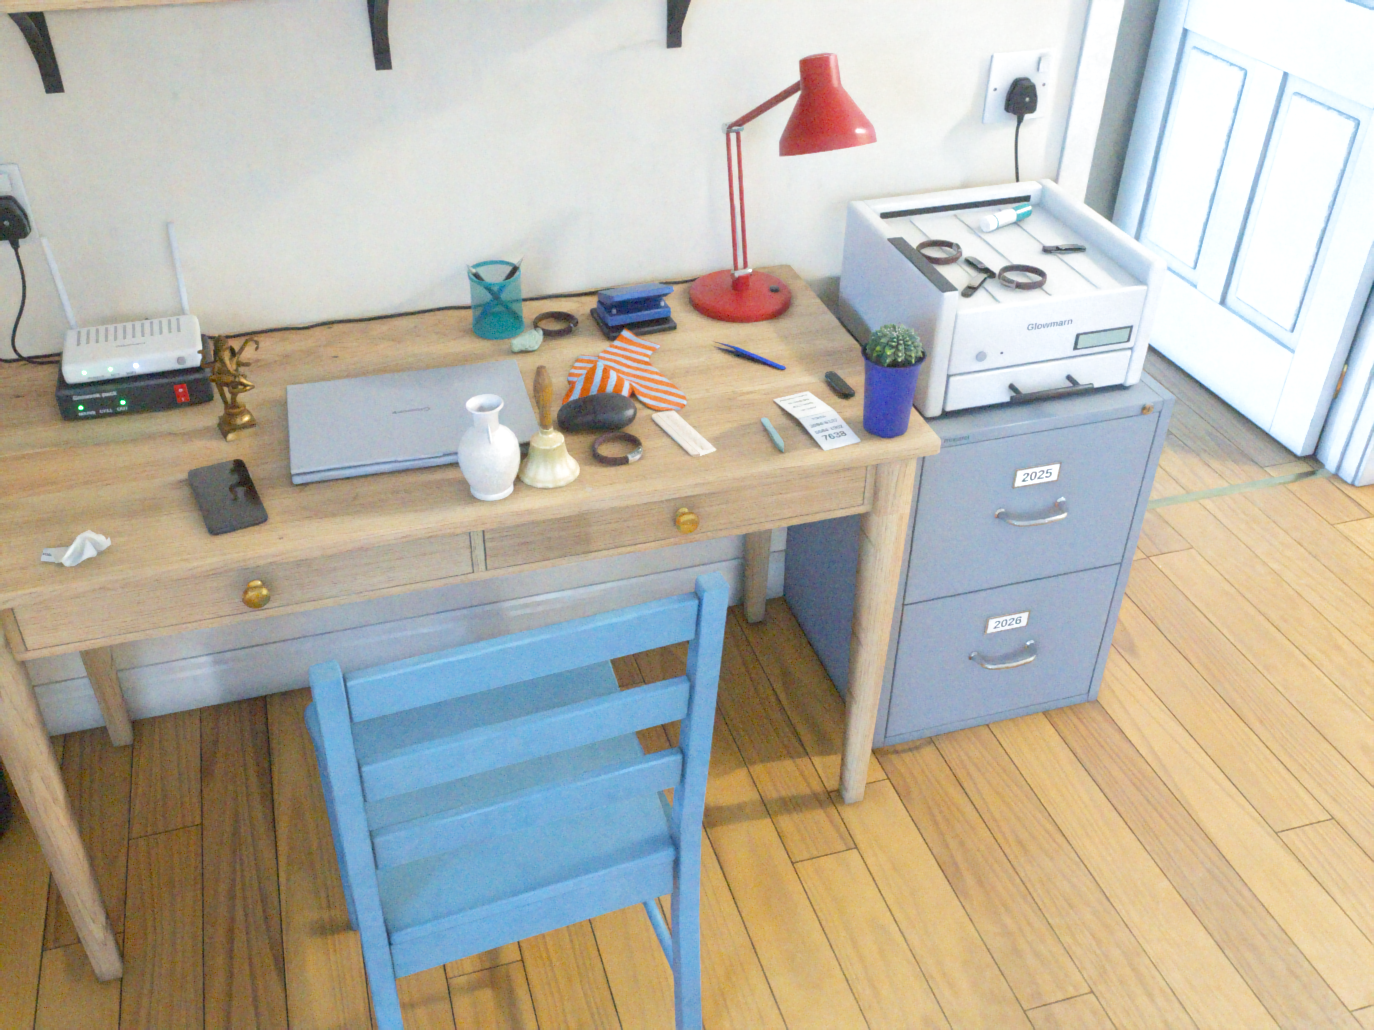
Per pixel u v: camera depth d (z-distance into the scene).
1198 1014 1.966
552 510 1.708
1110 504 2.217
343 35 1.893
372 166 2.009
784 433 1.852
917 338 1.778
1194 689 2.533
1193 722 2.461
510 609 2.554
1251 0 3.079
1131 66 3.512
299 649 2.458
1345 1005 1.984
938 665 2.316
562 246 2.175
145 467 1.762
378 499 1.709
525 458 1.777
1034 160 2.354
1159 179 3.509
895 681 2.306
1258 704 2.503
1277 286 3.166
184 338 1.879
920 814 2.269
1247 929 2.089
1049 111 2.307
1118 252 2.091
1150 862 2.193
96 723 2.410
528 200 2.113
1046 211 2.264
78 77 1.824
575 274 2.210
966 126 2.275
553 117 2.050
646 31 2.018
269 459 1.782
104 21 1.795
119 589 1.584
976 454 2.064
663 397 1.923
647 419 1.878
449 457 1.767
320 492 1.720
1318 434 3.167
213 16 1.830
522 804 1.462
